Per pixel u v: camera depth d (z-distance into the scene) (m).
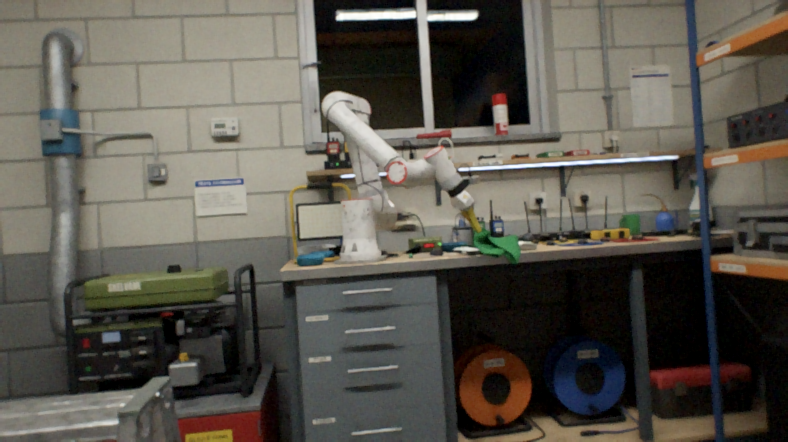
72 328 1.937
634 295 2.088
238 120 2.500
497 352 2.266
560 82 2.693
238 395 2.046
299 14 2.666
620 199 2.722
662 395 2.277
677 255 2.111
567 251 2.022
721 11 2.554
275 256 2.532
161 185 2.480
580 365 2.306
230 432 1.908
